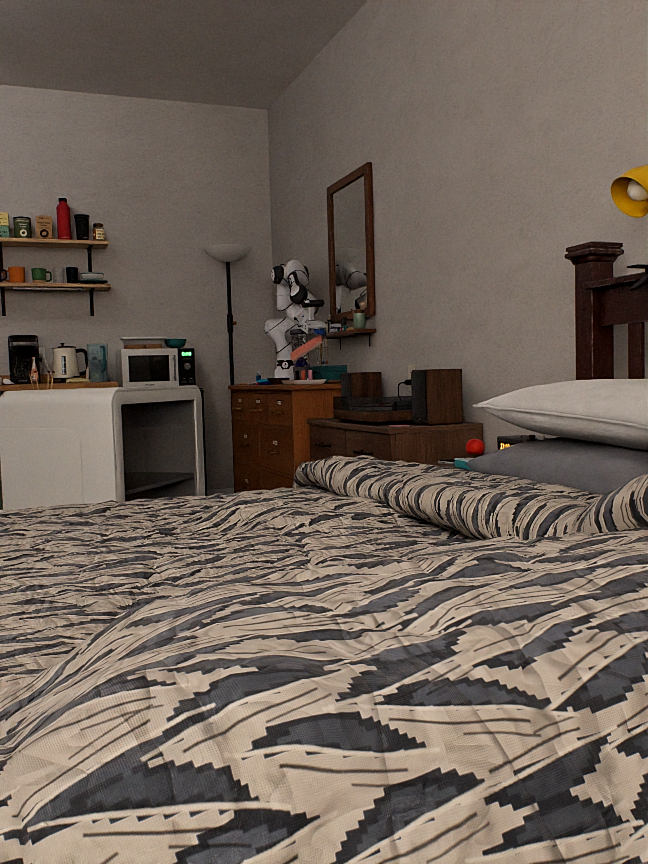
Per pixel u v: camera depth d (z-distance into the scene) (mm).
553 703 471
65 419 2262
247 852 379
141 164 5260
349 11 4082
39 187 5049
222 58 4632
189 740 405
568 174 2622
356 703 445
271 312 5621
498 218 3006
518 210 2887
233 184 5480
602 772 458
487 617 539
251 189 5525
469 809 413
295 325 4846
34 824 388
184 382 5023
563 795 437
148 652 509
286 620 539
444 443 3094
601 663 496
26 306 5059
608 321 2235
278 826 385
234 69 4801
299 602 575
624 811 448
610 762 462
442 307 3429
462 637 517
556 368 2730
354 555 1170
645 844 438
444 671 479
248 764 402
